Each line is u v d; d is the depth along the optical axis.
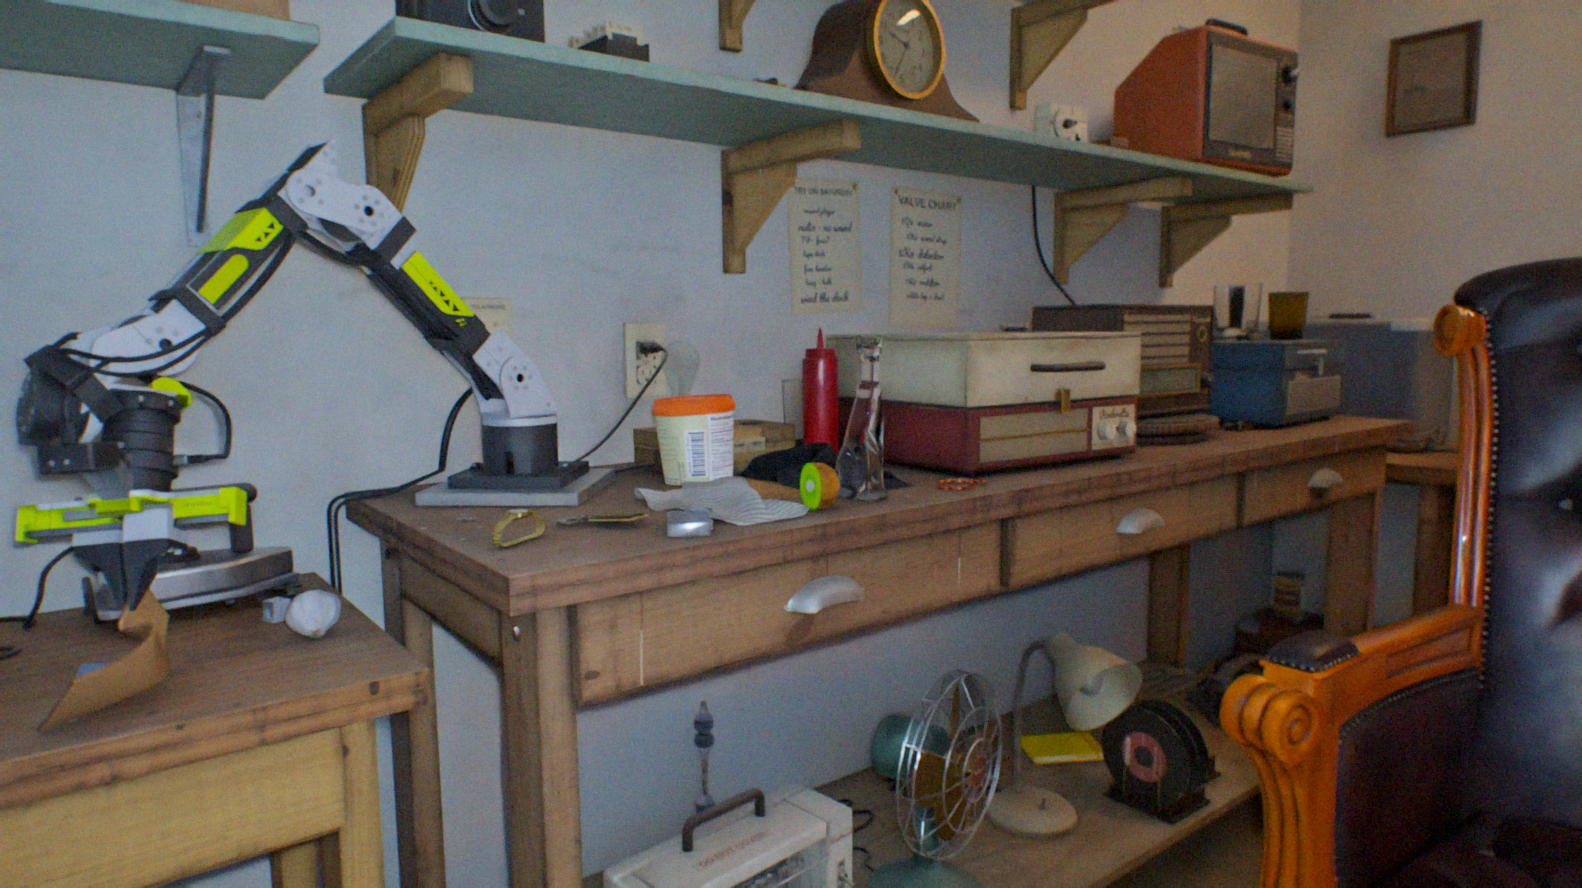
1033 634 2.224
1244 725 0.900
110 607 0.999
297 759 0.850
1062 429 1.410
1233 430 1.893
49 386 0.834
